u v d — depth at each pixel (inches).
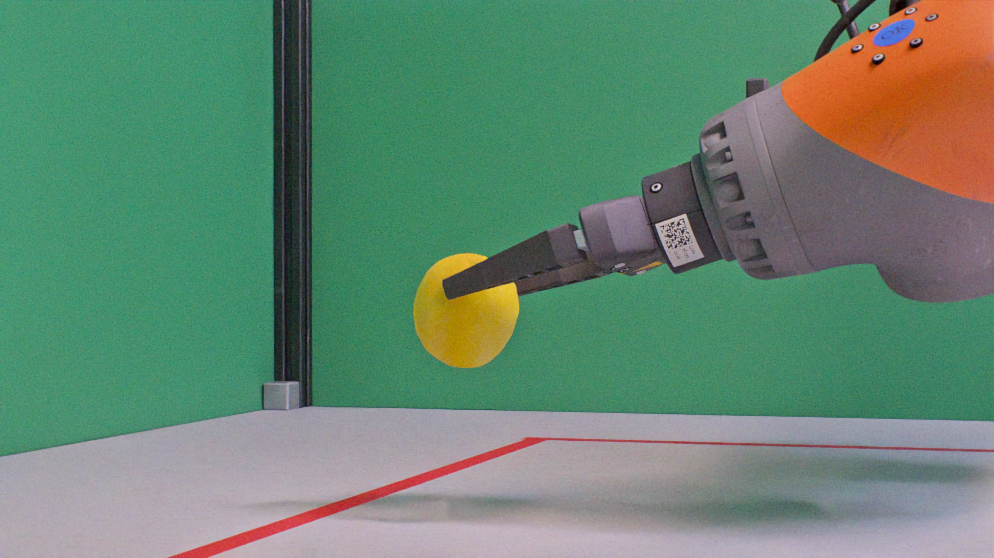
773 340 68.64
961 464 51.86
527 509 42.34
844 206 38.31
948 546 36.64
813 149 38.26
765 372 68.73
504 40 71.60
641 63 70.04
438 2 72.37
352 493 45.40
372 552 35.97
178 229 65.32
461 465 51.72
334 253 73.70
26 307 55.72
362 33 73.30
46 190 56.82
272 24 73.11
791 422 66.00
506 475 49.28
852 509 42.26
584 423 65.70
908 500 43.87
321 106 73.83
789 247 39.09
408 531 38.84
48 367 56.93
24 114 55.61
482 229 71.90
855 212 38.33
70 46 58.19
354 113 73.42
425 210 72.58
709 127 39.95
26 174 55.72
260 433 61.92
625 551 36.05
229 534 38.44
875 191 37.97
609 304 70.45
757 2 68.75
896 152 37.59
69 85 58.13
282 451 55.83
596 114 70.56
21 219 55.45
